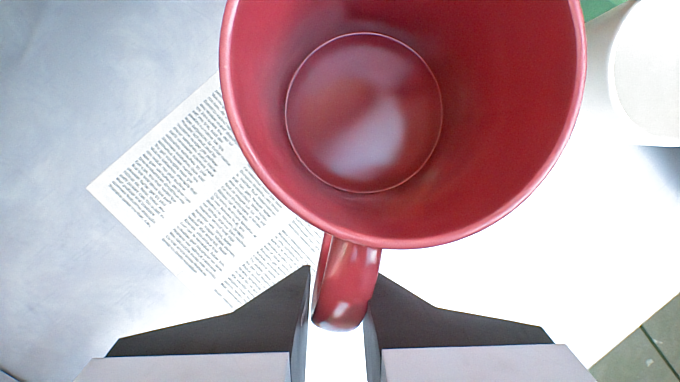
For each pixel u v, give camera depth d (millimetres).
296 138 170
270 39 108
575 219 282
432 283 276
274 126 130
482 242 277
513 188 86
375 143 172
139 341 76
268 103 123
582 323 293
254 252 260
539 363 68
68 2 231
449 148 153
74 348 256
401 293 102
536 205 277
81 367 258
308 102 168
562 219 281
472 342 76
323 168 172
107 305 255
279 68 134
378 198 155
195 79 243
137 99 241
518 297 285
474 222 83
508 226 277
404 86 170
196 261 257
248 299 264
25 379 255
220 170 251
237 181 253
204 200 253
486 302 283
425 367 67
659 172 284
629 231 288
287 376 68
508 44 105
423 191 137
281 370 66
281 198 79
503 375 65
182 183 250
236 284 262
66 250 248
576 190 279
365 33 167
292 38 130
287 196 79
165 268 256
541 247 282
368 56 168
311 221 80
